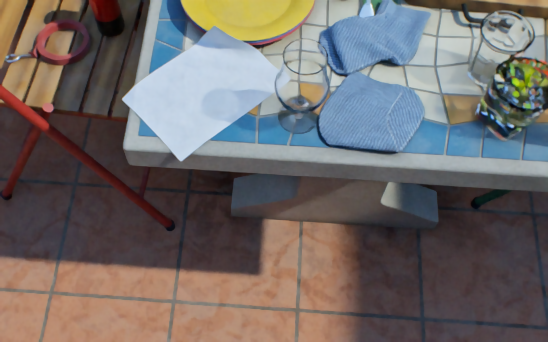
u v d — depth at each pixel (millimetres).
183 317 1560
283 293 1589
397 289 1595
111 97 1314
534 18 1041
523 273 1615
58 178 1732
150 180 1731
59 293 1586
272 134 938
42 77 1336
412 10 1038
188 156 937
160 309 1569
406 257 1634
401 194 1596
